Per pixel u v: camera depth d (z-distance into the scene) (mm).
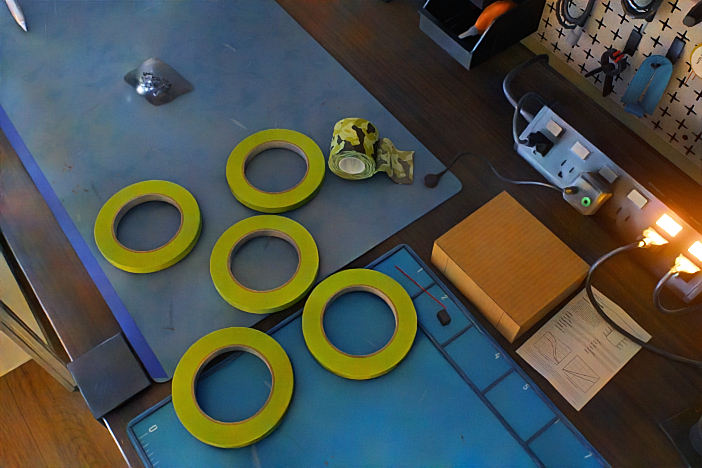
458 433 630
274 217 747
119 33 925
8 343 1715
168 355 673
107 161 805
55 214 764
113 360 667
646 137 893
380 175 793
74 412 1852
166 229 753
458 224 705
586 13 807
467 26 927
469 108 852
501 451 621
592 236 749
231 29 929
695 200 770
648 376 662
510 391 652
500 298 658
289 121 838
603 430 634
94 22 937
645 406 646
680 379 660
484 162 805
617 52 800
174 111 848
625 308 702
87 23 936
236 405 645
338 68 888
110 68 889
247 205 765
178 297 708
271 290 698
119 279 719
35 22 937
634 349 677
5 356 1697
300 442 626
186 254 733
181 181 789
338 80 876
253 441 619
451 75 883
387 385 655
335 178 791
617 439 629
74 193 780
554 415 639
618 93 864
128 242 744
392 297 689
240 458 618
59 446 1803
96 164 803
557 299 676
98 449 1798
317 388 654
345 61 897
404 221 758
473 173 797
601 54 853
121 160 806
